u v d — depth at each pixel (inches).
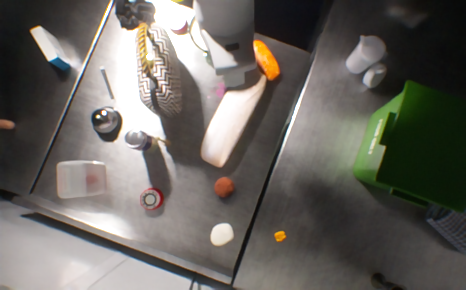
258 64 33.27
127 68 33.72
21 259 23.18
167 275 29.92
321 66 34.59
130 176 32.72
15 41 34.84
